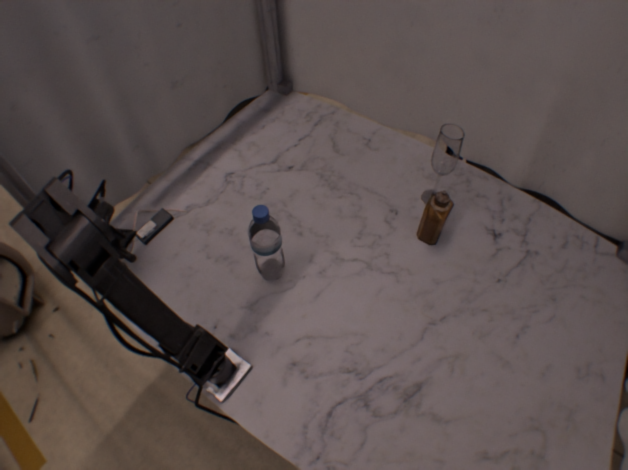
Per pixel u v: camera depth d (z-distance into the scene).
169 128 0.924
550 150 0.774
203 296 0.749
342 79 1.036
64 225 0.389
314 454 0.567
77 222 0.373
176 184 0.937
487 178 0.923
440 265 0.778
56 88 0.594
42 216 0.372
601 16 0.496
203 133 1.034
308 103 1.119
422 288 0.748
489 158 0.922
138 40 0.699
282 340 0.693
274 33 0.998
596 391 0.585
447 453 0.554
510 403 0.596
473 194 0.891
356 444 0.576
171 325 0.499
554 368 0.625
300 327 0.708
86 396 1.294
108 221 0.656
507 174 0.902
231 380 0.635
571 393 0.590
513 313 0.704
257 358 0.673
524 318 0.695
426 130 1.000
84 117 0.682
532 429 0.560
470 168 0.944
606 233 0.802
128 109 0.778
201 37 0.843
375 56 0.894
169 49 0.788
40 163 0.629
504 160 0.888
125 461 1.149
